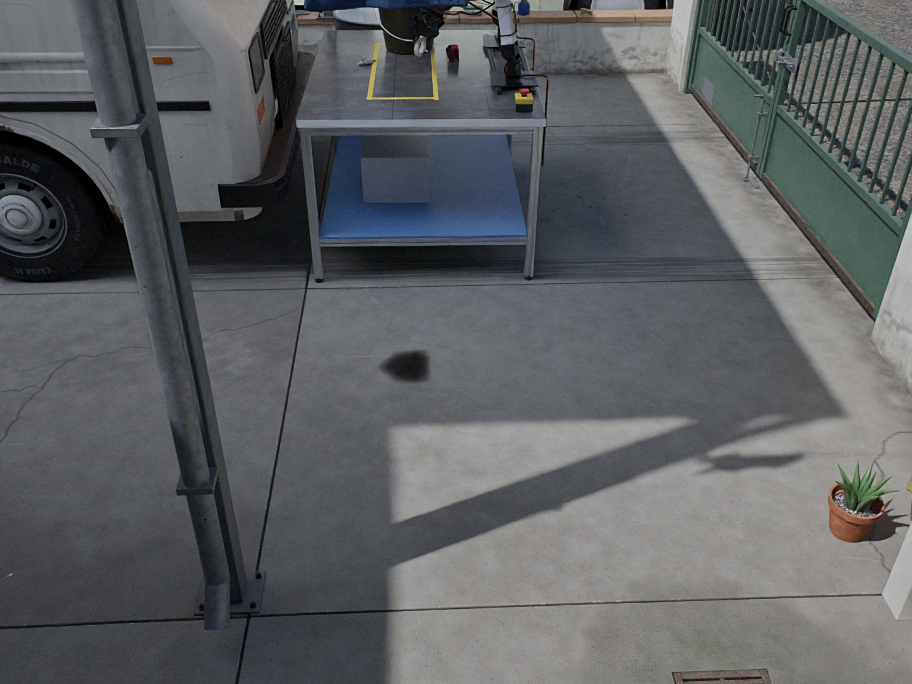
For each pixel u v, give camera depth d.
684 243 4.270
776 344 3.568
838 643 2.401
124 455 2.997
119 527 2.728
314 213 3.749
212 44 3.329
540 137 3.594
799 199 4.343
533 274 4.017
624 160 5.096
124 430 3.103
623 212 4.543
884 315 3.474
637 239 4.301
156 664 2.331
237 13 3.591
